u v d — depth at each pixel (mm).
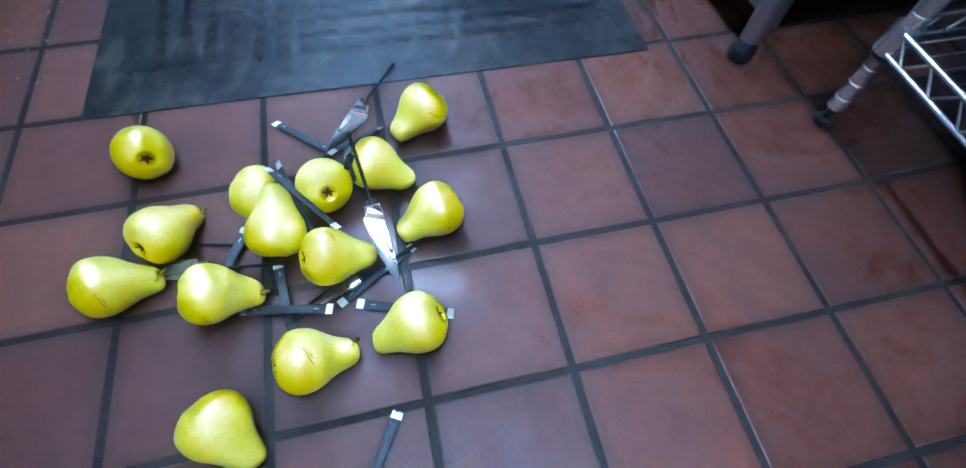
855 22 811
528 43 744
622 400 499
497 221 598
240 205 538
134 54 713
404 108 617
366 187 556
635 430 485
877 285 574
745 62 746
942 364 530
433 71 715
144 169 574
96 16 750
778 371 520
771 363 524
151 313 527
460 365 510
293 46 720
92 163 617
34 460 453
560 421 487
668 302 554
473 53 730
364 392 494
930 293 572
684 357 523
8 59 699
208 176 614
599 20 789
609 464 470
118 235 569
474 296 548
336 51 732
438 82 708
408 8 771
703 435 486
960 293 573
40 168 610
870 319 553
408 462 464
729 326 542
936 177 657
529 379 508
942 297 570
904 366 528
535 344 524
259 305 534
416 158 642
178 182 608
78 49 714
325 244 500
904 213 626
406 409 489
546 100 699
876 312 557
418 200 540
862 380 518
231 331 519
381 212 557
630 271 571
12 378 487
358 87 698
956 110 720
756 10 688
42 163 614
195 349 508
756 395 507
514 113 685
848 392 512
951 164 671
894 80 748
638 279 566
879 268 585
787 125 693
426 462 464
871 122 702
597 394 501
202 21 739
